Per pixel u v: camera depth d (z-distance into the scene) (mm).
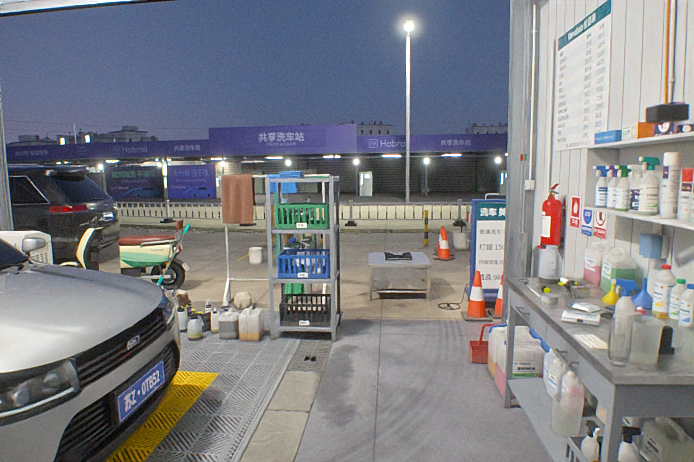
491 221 4927
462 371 3409
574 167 3247
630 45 2438
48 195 6921
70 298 2248
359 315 4816
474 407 2873
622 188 2303
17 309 2013
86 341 1942
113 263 7830
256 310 4185
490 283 5021
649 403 1443
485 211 4919
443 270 6987
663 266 1979
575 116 3199
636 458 1984
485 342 3733
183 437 2618
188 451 2432
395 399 3000
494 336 3245
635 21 2376
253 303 5308
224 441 2531
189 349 3903
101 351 2151
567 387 2376
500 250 4960
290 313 4109
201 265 7590
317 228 3985
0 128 4744
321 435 2588
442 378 3299
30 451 1609
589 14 2927
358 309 5031
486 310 4921
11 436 1554
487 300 4913
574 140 3223
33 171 6996
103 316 2154
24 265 2769
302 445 2491
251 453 2418
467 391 3091
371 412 2838
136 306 2393
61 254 7010
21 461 1582
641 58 2331
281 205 3978
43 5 4497
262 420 2755
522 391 2664
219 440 2540
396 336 4177
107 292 2442
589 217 2983
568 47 3299
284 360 3671
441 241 7859
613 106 2652
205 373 3430
